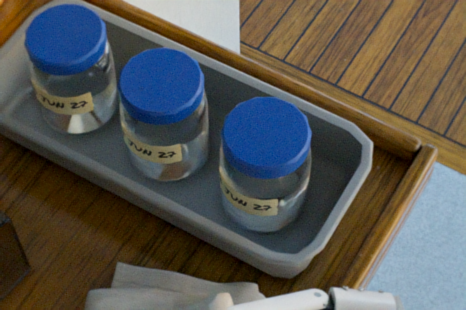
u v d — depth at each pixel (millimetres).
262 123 658
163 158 706
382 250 693
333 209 675
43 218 731
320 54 1755
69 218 731
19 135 740
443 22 1792
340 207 675
